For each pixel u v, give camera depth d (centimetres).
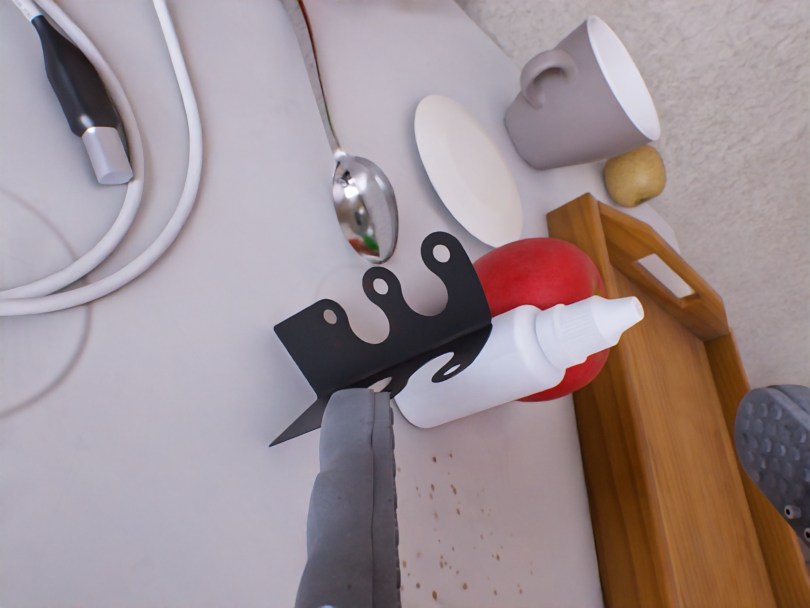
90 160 18.2
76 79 17.5
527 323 20.9
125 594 14.7
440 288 29.2
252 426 18.9
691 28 47.5
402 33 35.9
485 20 46.9
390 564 9.2
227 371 19.0
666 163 59.6
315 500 10.4
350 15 32.3
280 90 25.8
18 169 16.5
